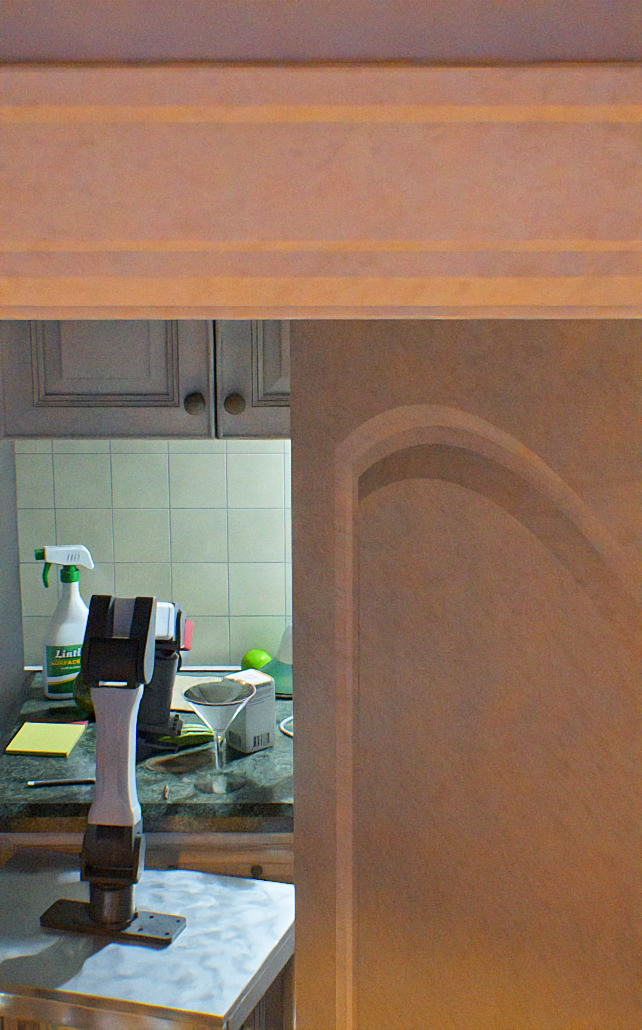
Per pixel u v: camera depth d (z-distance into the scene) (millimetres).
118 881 2883
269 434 3244
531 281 773
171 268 771
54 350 3212
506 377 1314
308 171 757
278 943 2878
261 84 744
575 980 1302
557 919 1320
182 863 3195
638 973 1214
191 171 757
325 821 1771
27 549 3649
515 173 758
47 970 2797
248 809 3144
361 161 756
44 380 3229
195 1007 2701
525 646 1329
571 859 1291
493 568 1368
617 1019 1247
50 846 3185
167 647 3128
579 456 1222
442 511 1447
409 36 762
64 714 3507
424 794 1535
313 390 1694
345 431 1626
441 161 756
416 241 766
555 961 1329
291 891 3025
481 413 1359
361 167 757
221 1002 2714
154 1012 2707
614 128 752
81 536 3643
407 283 774
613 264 771
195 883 3050
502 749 1382
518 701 1348
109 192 760
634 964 1218
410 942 1595
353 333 1587
